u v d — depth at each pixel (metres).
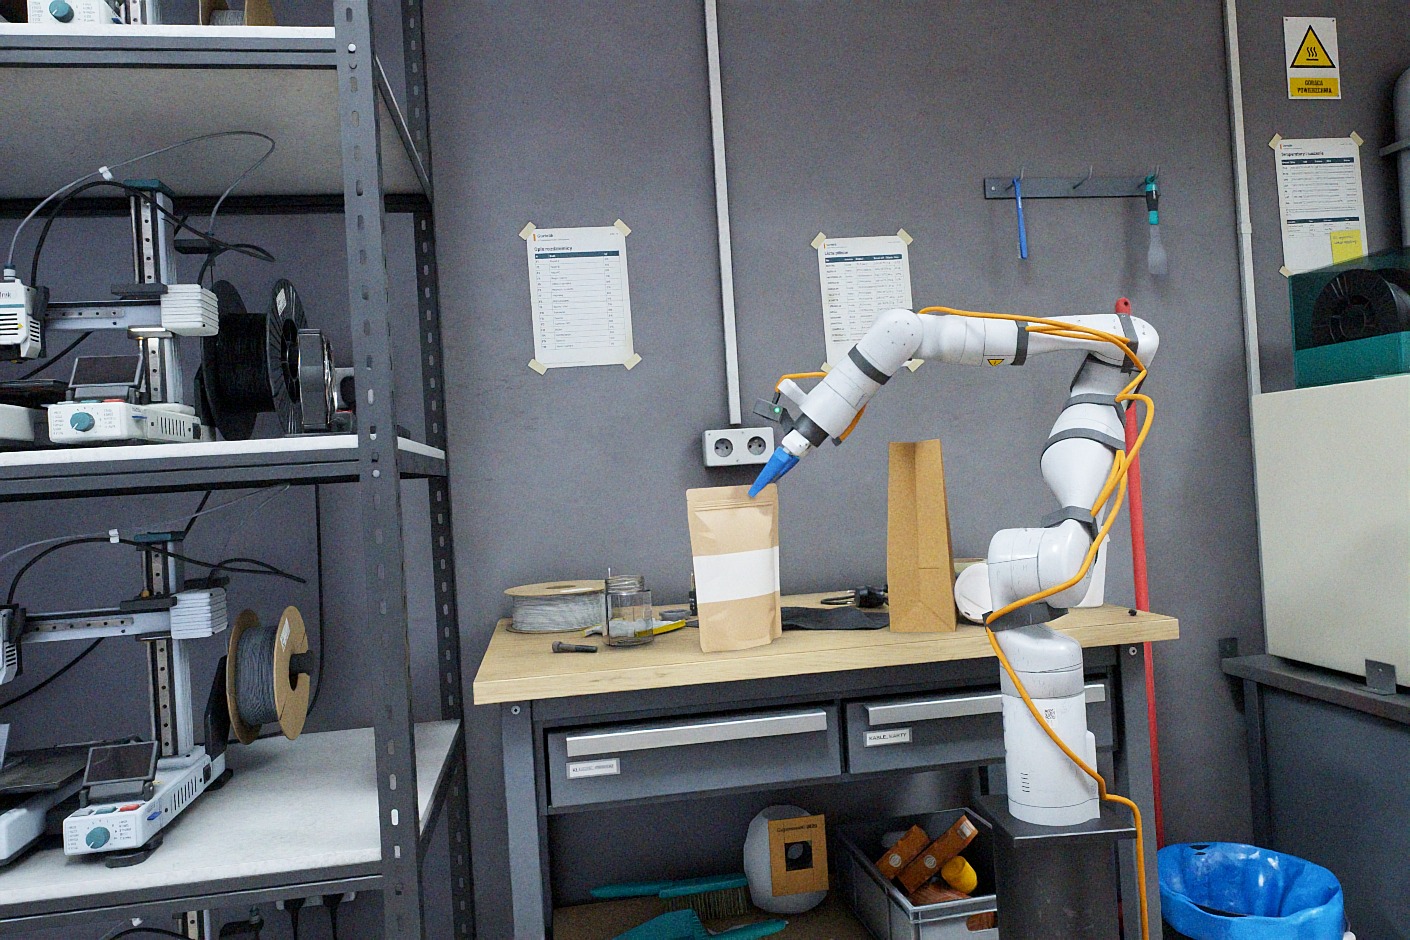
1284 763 1.866
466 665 1.810
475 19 1.837
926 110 1.974
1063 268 2.015
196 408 1.335
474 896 1.804
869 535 1.938
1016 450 1.990
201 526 1.743
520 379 1.836
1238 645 2.060
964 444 1.973
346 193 1.092
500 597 1.823
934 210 1.973
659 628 1.509
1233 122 2.071
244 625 1.426
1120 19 2.046
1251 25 2.094
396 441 1.122
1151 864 1.412
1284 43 2.106
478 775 1.810
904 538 1.410
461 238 1.825
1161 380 2.044
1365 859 1.688
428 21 1.823
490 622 1.819
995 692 1.368
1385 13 2.147
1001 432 1.986
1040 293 2.005
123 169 1.469
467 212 1.827
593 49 1.871
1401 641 1.629
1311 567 1.814
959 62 1.988
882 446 1.946
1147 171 2.049
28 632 1.215
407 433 1.514
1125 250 2.037
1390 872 1.637
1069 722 1.071
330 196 1.660
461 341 1.821
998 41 2.002
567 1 1.865
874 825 1.770
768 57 1.925
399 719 1.089
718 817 1.879
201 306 1.237
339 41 1.094
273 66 1.088
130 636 1.721
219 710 1.371
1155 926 1.411
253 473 1.071
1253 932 1.483
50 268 1.713
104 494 1.598
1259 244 2.087
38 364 1.706
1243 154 2.070
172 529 1.735
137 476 1.052
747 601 1.355
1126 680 1.412
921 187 1.969
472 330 1.824
